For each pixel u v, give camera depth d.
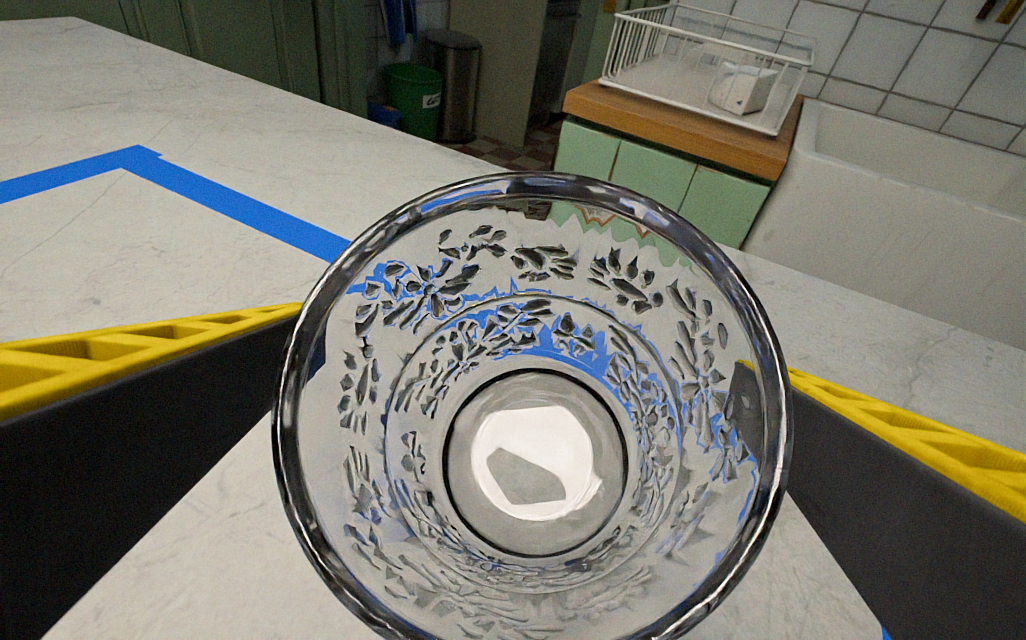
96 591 0.225
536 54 2.618
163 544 0.245
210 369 0.066
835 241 0.794
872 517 0.060
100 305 0.360
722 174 0.815
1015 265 0.699
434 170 0.626
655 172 0.866
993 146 1.057
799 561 0.292
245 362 0.074
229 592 0.233
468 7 2.666
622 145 0.870
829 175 0.752
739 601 0.268
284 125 0.660
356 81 1.981
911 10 1.012
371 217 0.514
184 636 0.218
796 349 0.454
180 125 0.611
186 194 0.492
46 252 0.395
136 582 0.230
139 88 0.679
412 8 2.305
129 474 0.054
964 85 1.031
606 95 0.882
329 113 0.719
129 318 0.355
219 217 0.471
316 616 0.231
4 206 0.432
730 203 0.832
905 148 1.036
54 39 0.776
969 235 0.707
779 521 0.310
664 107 0.881
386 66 2.450
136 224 0.442
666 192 0.875
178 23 1.328
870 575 0.059
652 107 0.868
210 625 0.222
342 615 0.233
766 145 0.799
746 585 0.275
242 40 1.498
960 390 0.445
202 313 0.370
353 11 1.827
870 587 0.059
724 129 0.833
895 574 0.056
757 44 1.163
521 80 2.730
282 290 0.404
